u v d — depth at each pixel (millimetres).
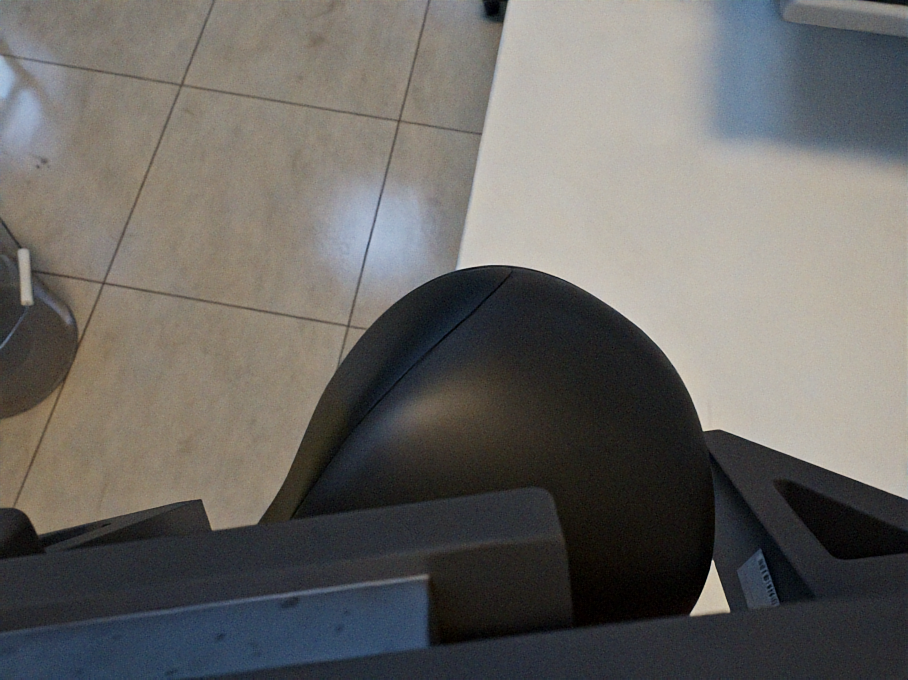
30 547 76
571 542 91
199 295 1258
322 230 1309
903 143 359
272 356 1220
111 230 1302
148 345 1223
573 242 336
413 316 100
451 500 65
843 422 307
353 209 1327
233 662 55
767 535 92
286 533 64
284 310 1251
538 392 91
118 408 1183
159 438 1166
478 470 87
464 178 1355
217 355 1219
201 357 1217
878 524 91
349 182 1348
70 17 1477
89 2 1493
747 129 361
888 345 320
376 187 1345
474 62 1455
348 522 65
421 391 88
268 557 62
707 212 343
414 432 87
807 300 327
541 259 333
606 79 371
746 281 330
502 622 63
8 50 1444
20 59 1437
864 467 300
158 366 1210
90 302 1250
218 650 56
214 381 1202
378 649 54
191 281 1268
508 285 101
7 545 72
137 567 63
